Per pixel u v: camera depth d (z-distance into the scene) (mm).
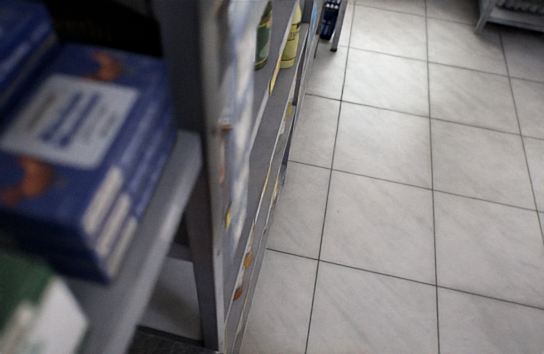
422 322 1566
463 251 1753
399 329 1545
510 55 2569
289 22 727
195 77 272
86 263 213
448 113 2233
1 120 221
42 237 201
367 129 2125
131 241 248
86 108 221
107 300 229
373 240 1755
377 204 1862
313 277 1641
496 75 2447
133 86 233
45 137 208
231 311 1064
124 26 311
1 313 150
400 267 1691
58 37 333
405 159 2026
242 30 246
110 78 236
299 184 1897
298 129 2094
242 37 248
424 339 1530
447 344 1525
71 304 192
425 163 2019
